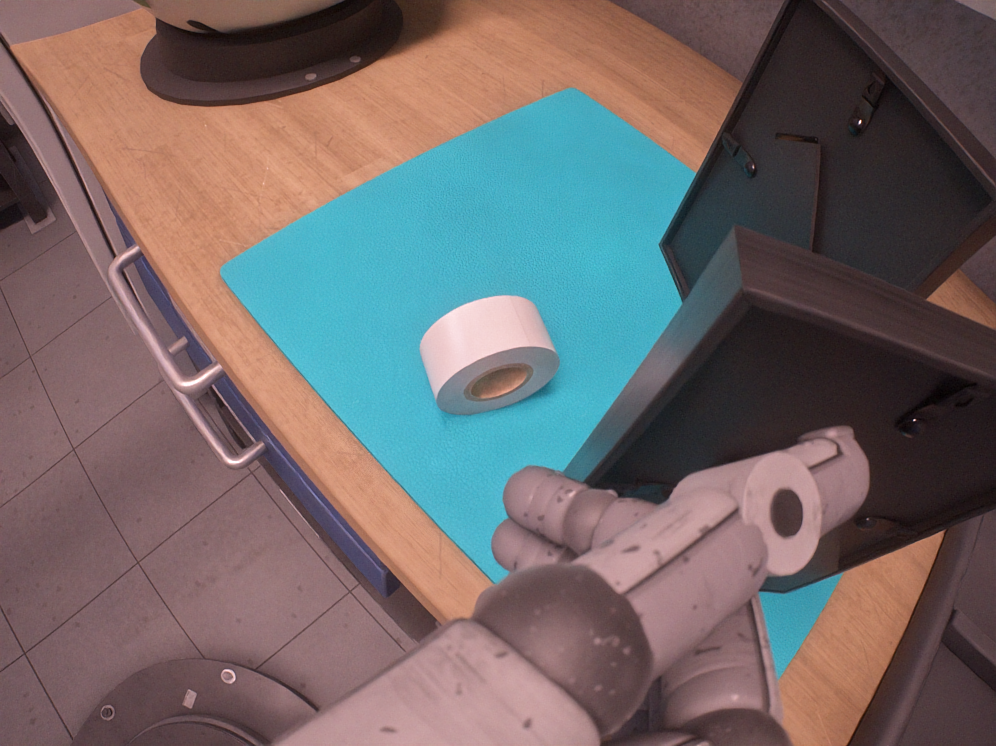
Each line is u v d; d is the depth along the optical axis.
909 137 0.165
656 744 0.060
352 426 0.267
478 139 0.376
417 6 0.472
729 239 0.096
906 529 0.172
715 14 0.487
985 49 0.345
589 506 0.125
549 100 0.412
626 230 0.356
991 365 0.093
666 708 0.075
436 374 0.246
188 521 1.023
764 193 0.249
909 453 0.133
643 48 0.494
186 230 0.310
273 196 0.332
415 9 0.468
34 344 1.124
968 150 0.141
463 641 0.062
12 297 1.170
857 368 0.107
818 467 0.088
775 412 0.127
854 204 0.199
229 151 0.346
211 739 0.726
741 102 0.254
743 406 0.127
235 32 0.349
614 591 0.067
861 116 0.184
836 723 0.231
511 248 0.333
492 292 0.316
